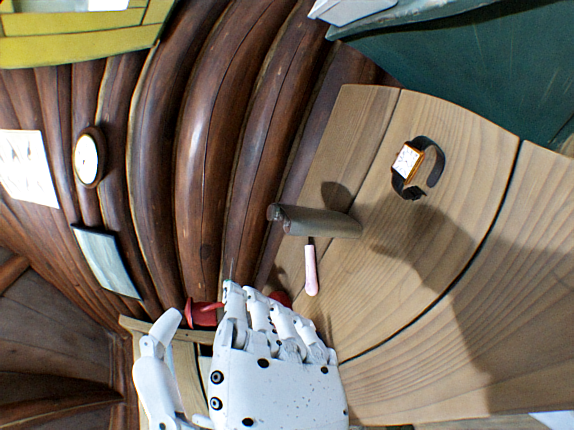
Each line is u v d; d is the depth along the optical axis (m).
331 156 0.354
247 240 0.547
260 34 0.221
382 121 0.228
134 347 0.446
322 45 0.266
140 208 0.371
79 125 0.123
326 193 0.362
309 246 0.373
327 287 0.325
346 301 0.272
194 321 0.356
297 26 0.225
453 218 0.131
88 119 0.143
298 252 0.448
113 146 0.246
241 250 0.566
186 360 0.582
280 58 0.286
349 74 0.328
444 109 0.122
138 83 0.199
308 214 0.244
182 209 0.432
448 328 0.102
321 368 0.074
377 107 0.234
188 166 0.367
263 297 0.128
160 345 0.060
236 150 0.424
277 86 0.322
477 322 0.066
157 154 0.324
